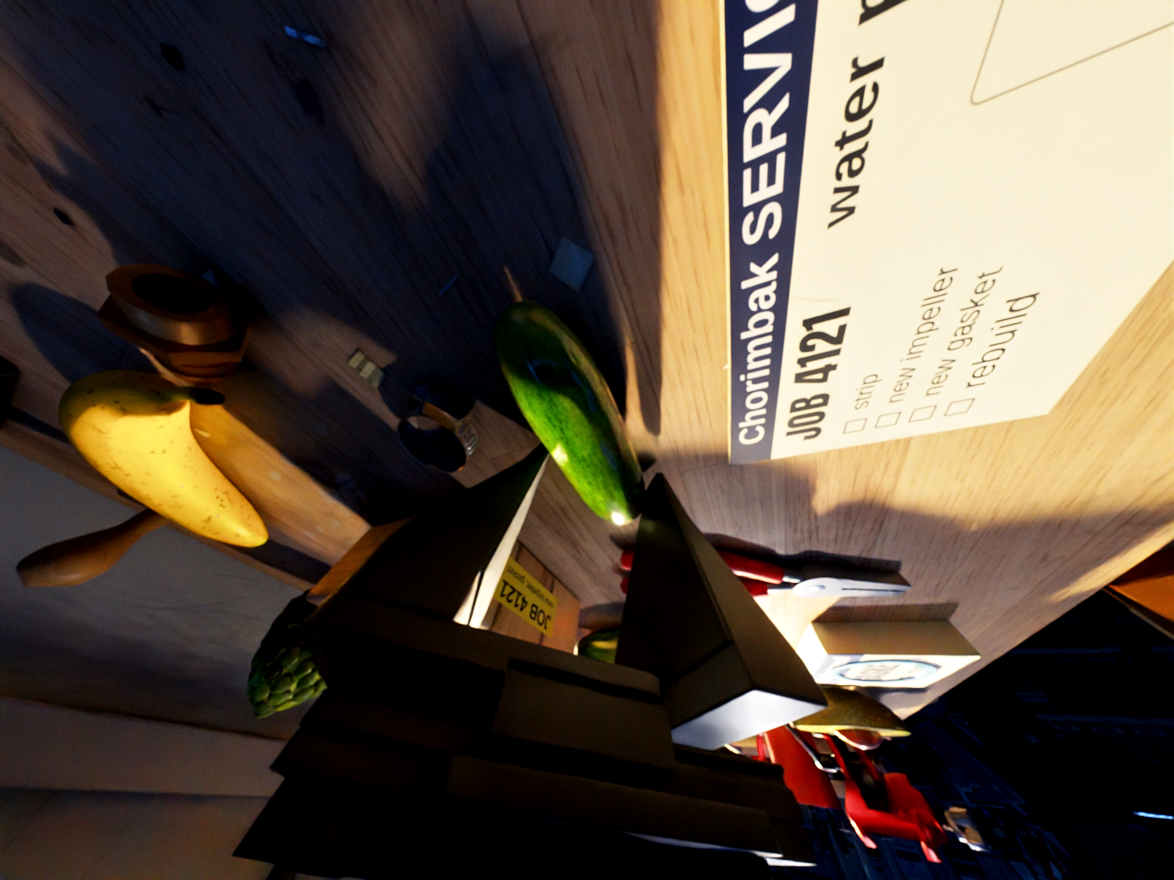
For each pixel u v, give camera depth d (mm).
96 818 193
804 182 57
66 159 73
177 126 66
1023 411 80
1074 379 73
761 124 53
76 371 130
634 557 107
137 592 237
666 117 55
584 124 57
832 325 73
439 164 65
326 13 52
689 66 51
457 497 60
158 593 247
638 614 90
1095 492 97
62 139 70
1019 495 102
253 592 302
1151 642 1686
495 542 54
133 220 81
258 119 63
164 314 74
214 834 234
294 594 333
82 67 61
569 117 57
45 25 57
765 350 80
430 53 54
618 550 164
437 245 76
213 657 264
